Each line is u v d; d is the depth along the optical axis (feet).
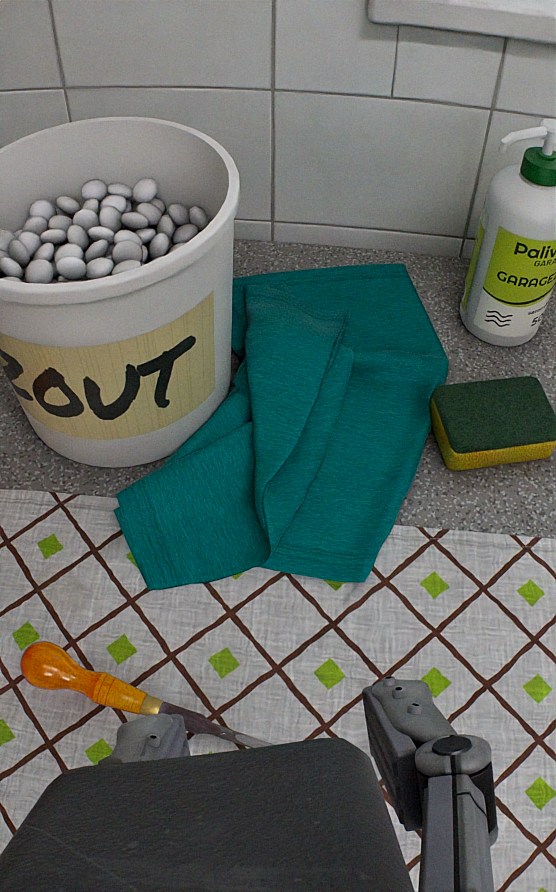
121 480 1.853
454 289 2.306
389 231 2.449
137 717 1.485
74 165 1.788
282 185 2.336
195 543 1.730
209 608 1.643
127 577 1.686
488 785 0.332
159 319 1.484
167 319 1.499
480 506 1.816
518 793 1.387
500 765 1.425
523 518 1.795
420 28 1.848
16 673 1.533
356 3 1.810
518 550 1.737
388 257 2.396
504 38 1.836
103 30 1.929
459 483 1.858
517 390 1.911
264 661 1.569
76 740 1.449
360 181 2.293
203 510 1.779
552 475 1.875
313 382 1.898
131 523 1.726
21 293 1.326
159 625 1.615
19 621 1.609
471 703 1.509
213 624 1.619
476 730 1.472
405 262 2.382
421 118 2.082
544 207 1.755
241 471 1.831
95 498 1.815
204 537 1.739
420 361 2.052
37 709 1.486
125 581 1.679
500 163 2.170
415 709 0.402
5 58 2.010
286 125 2.153
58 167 1.771
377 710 0.426
